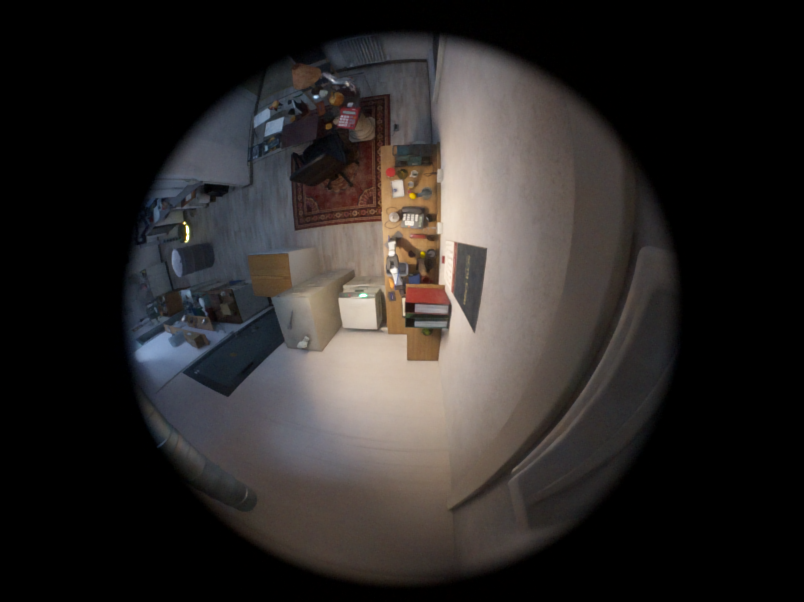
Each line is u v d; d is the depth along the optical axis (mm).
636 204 70
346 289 2149
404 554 356
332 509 541
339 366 1598
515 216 324
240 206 2348
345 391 1321
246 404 1062
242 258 2776
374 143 1936
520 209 300
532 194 250
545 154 183
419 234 1628
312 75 778
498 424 369
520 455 237
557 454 103
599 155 80
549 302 239
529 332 294
